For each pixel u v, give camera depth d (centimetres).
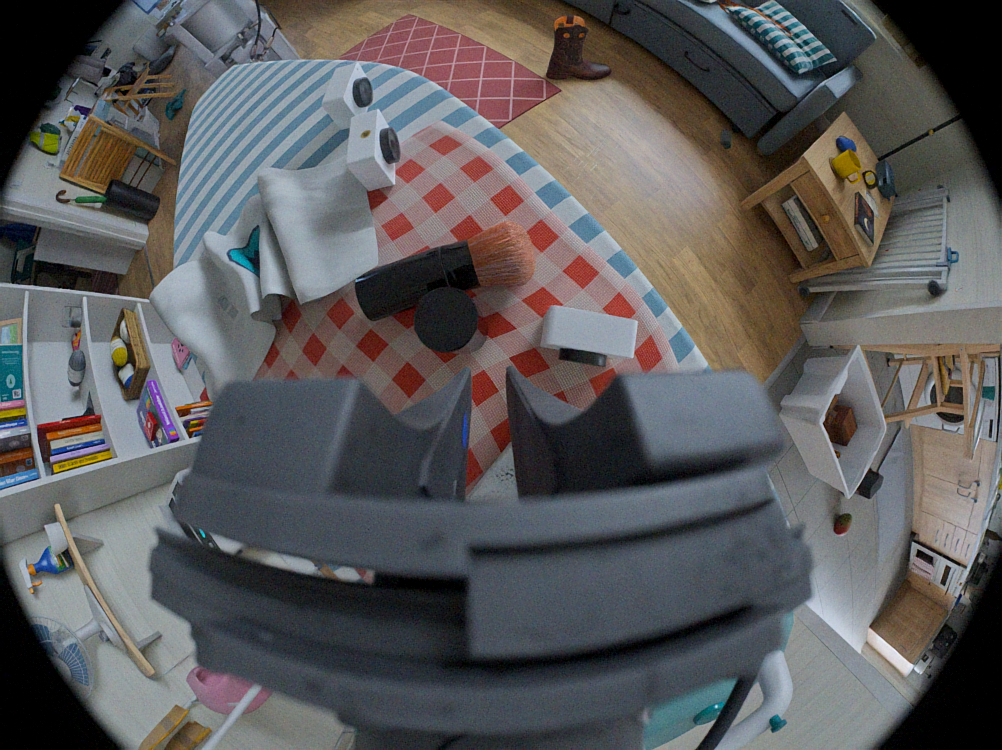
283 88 20.8
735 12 46.6
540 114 102.9
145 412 72.5
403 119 20.4
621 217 103.9
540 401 8.7
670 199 102.1
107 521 42.8
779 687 12.6
